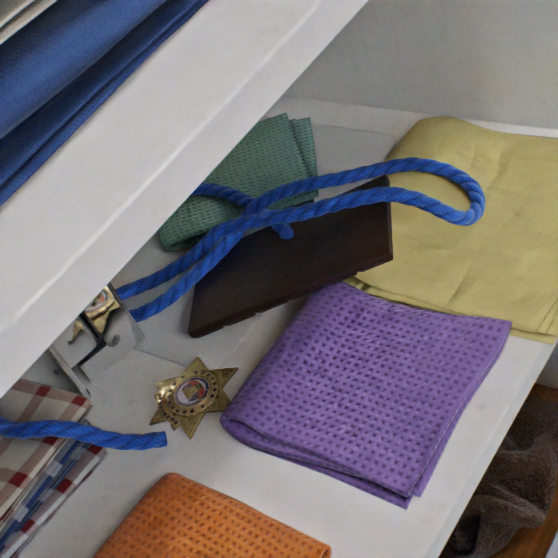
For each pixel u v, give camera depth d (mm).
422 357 678
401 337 697
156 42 386
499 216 769
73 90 371
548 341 671
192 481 656
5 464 669
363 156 881
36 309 299
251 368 731
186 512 639
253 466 665
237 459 673
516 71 815
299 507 631
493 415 640
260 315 768
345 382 682
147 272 844
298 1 387
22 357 299
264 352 739
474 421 641
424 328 697
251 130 938
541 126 841
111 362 766
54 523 678
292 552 592
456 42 828
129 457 702
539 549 959
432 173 815
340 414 662
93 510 676
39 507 676
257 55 366
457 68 847
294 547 593
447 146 830
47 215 328
